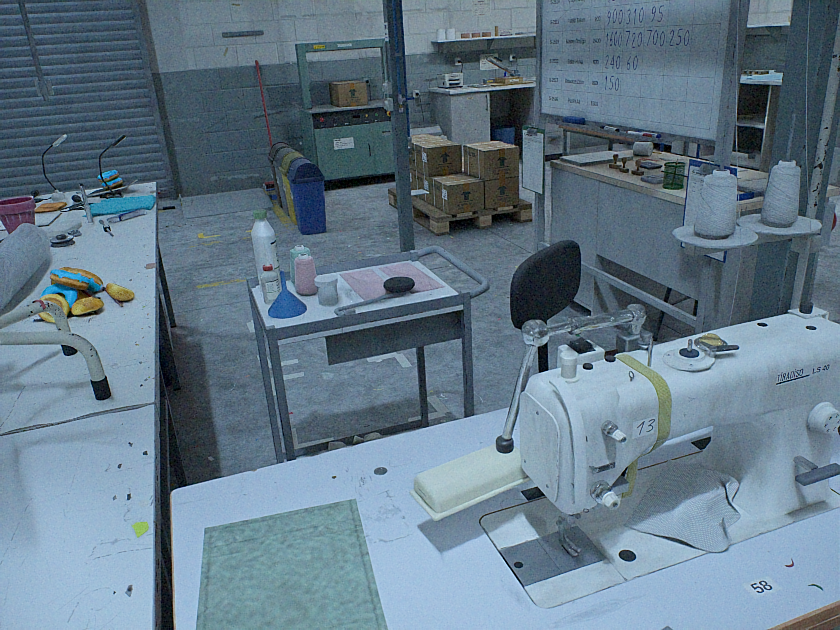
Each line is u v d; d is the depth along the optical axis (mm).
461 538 895
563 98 3158
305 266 1817
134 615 804
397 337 1737
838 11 1221
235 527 935
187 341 3499
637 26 2585
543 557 855
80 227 2637
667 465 1011
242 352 3335
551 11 3118
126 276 2026
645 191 2798
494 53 7540
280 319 1708
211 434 2644
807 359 832
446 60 7381
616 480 829
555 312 1836
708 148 6836
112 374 1412
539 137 3364
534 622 762
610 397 749
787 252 1391
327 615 783
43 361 1492
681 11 2357
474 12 7299
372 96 7243
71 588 851
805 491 914
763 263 1455
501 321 3507
